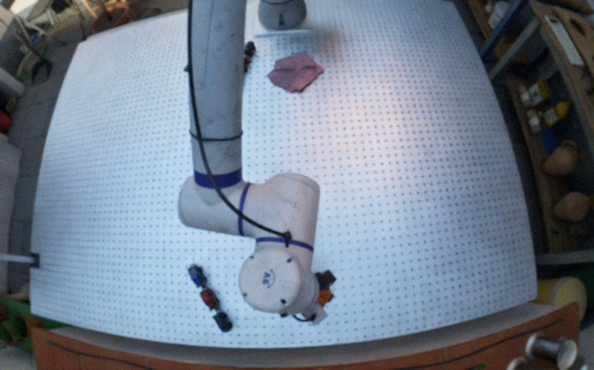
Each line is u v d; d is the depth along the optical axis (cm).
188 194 45.1
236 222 44.6
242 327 70.2
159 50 99.5
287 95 91.2
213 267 75.2
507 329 62.5
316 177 84.0
